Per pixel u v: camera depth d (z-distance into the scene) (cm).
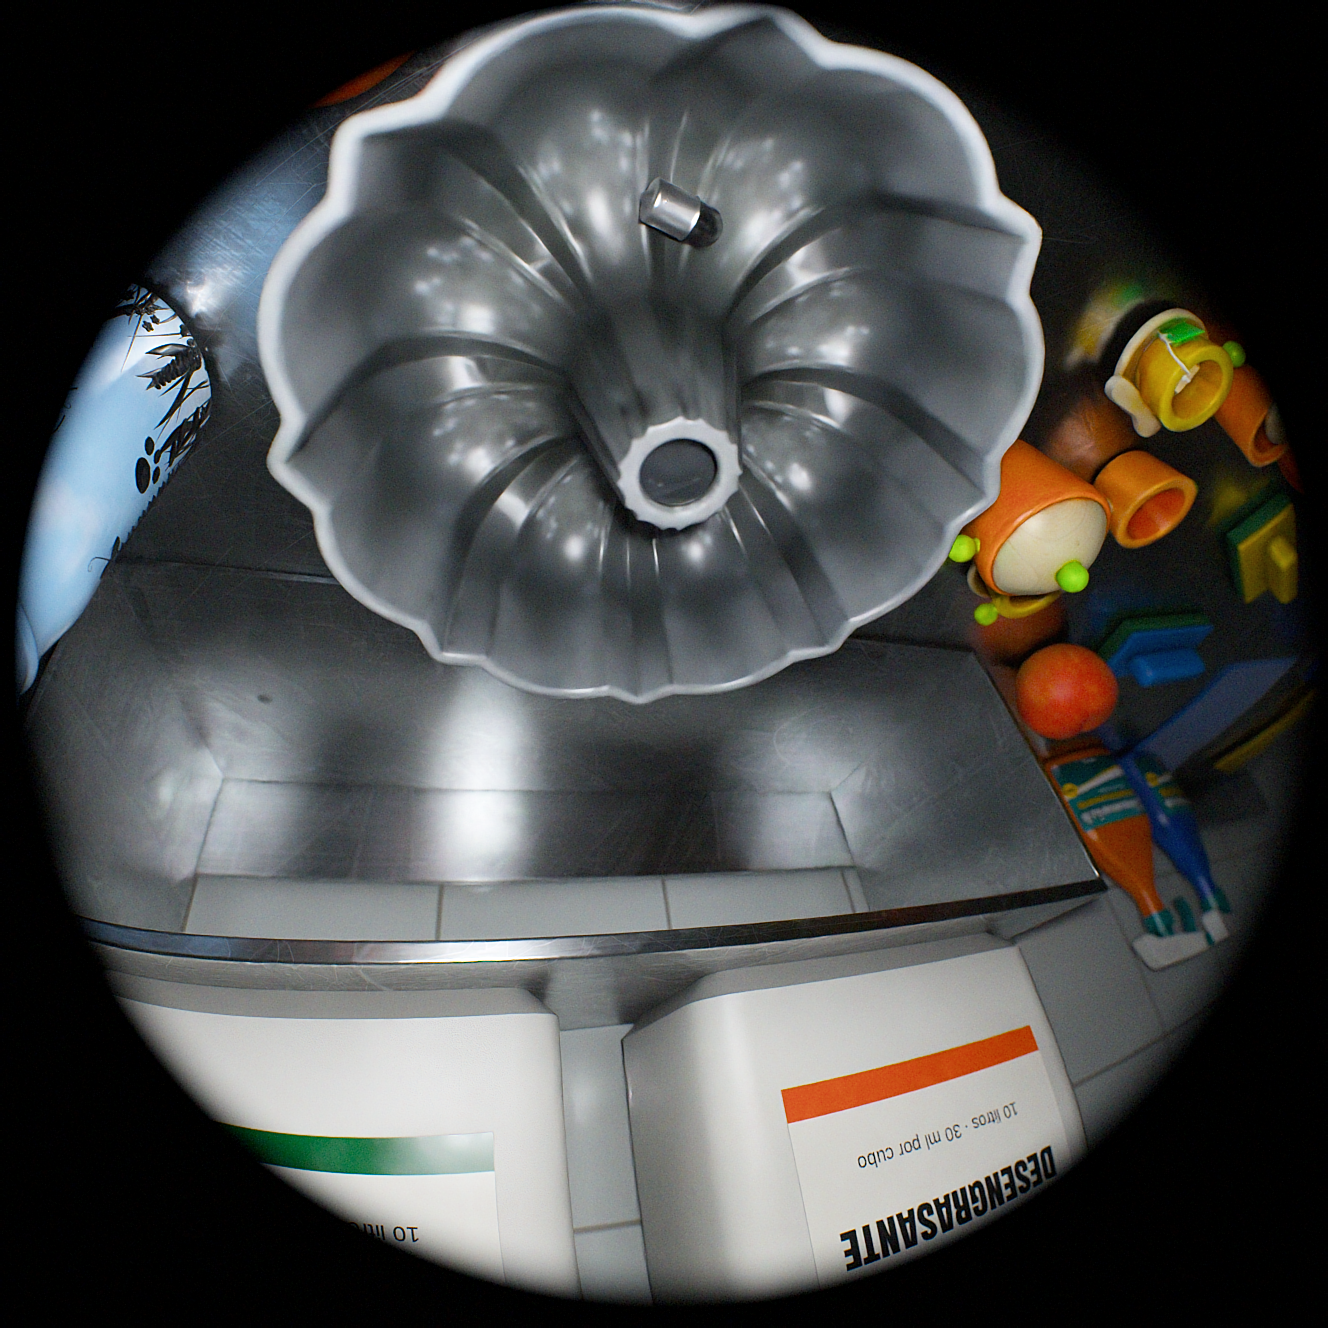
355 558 20.7
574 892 50.0
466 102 11.7
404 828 47.6
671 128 18.1
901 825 52.2
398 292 19.9
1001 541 27.8
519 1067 22.6
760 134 18.1
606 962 23.9
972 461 21.7
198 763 40.2
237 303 20.3
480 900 47.2
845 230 21.3
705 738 50.5
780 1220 20.9
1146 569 42.0
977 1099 26.4
